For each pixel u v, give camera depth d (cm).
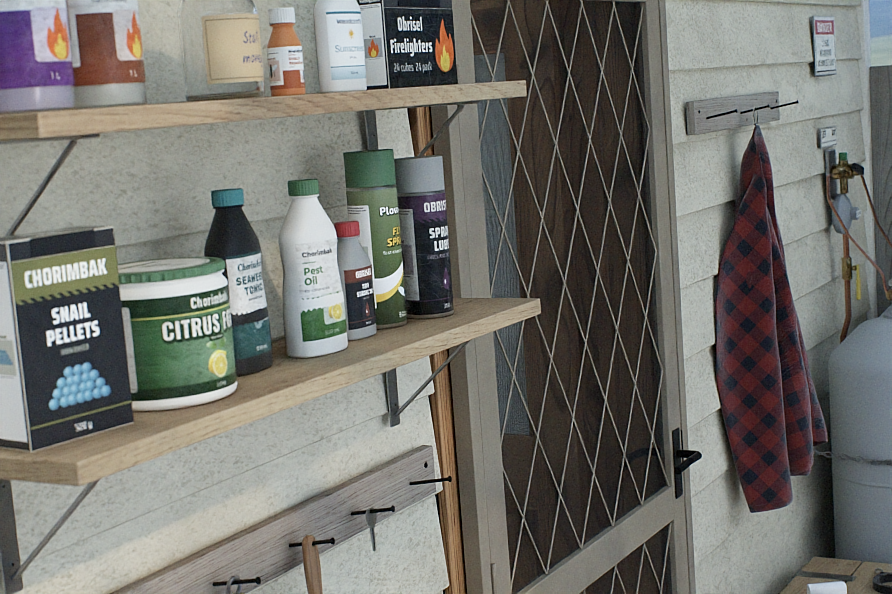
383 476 201.6
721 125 318.9
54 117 123.4
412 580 213.4
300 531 184.9
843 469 375.7
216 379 147.2
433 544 219.1
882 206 437.3
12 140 124.0
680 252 306.1
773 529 361.8
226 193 159.6
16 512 147.4
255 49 153.2
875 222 439.1
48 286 132.0
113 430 137.8
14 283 129.1
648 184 285.4
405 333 181.4
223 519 176.3
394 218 185.2
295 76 169.1
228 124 177.0
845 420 372.3
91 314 136.0
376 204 183.6
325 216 170.1
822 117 399.1
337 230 178.6
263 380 157.3
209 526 174.1
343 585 198.7
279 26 168.8
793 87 374.3
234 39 151.1
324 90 174.1
